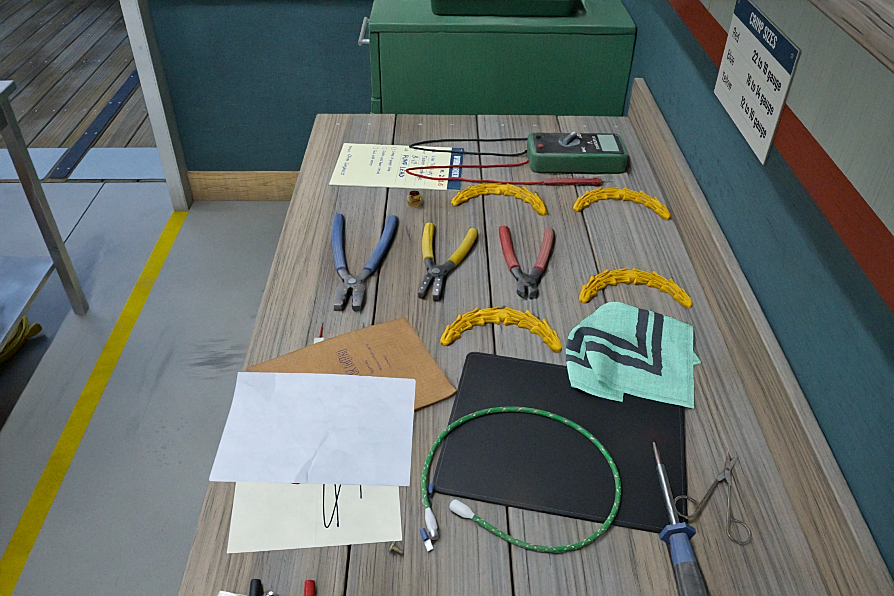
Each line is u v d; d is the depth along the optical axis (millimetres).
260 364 870
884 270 605
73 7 4364
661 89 1237
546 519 715
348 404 818
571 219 1119
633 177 1218
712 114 1003
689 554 657
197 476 1747
